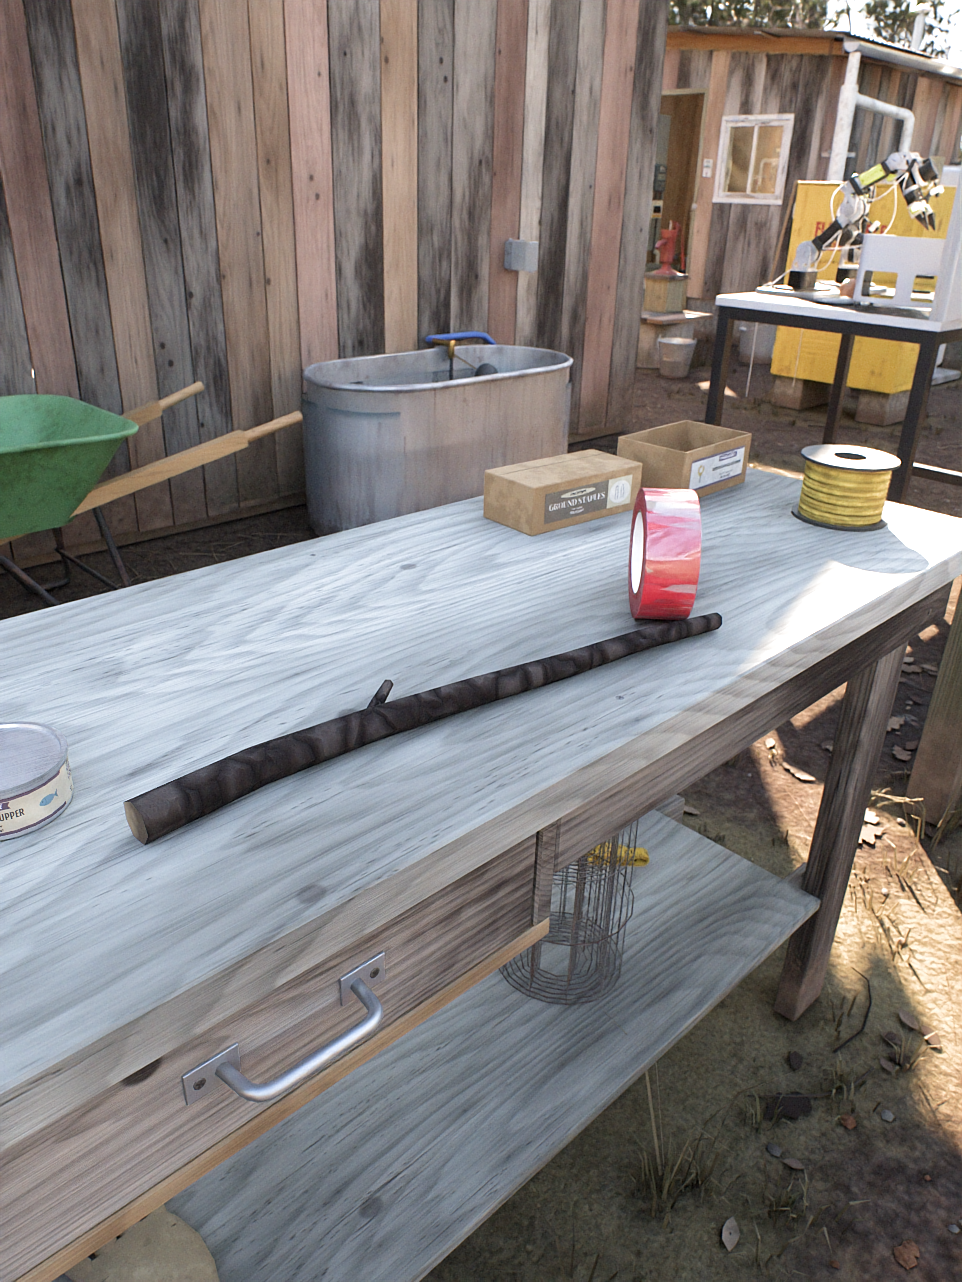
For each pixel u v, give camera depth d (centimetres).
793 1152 132.4
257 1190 98.1
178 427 342.8
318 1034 61.5
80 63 281.5
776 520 120.0
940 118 877.9
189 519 358.2
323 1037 62.0
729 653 84.7
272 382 363.8
